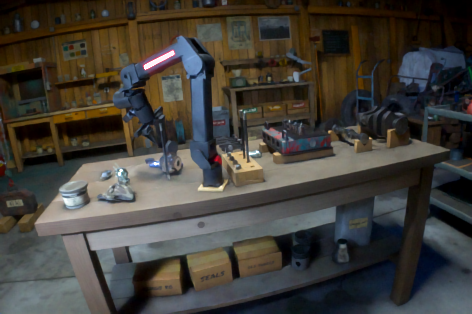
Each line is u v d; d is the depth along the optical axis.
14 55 4.142
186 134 5.113
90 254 0.825
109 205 0.829
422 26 5.692
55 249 1.966
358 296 1.337
